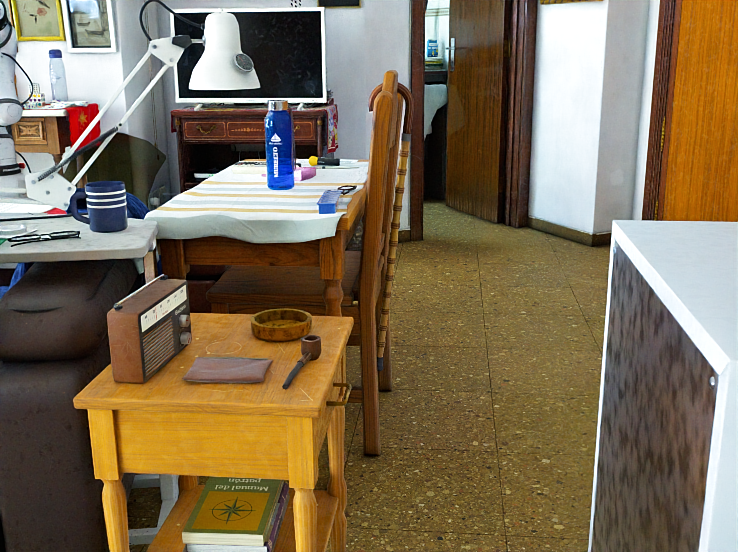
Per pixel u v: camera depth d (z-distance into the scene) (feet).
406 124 7.656
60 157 12.116
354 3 13.778
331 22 13.919
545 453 7.417
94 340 4.984
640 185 14.719
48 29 12.637
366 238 6.847
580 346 9.981
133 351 4.247
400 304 11.628
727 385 1.957
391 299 11.856
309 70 12.825
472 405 8.403
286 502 5.317
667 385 2.502
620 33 13.898
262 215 6.112
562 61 14.812
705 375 2.127
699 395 2.175
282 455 4.204
